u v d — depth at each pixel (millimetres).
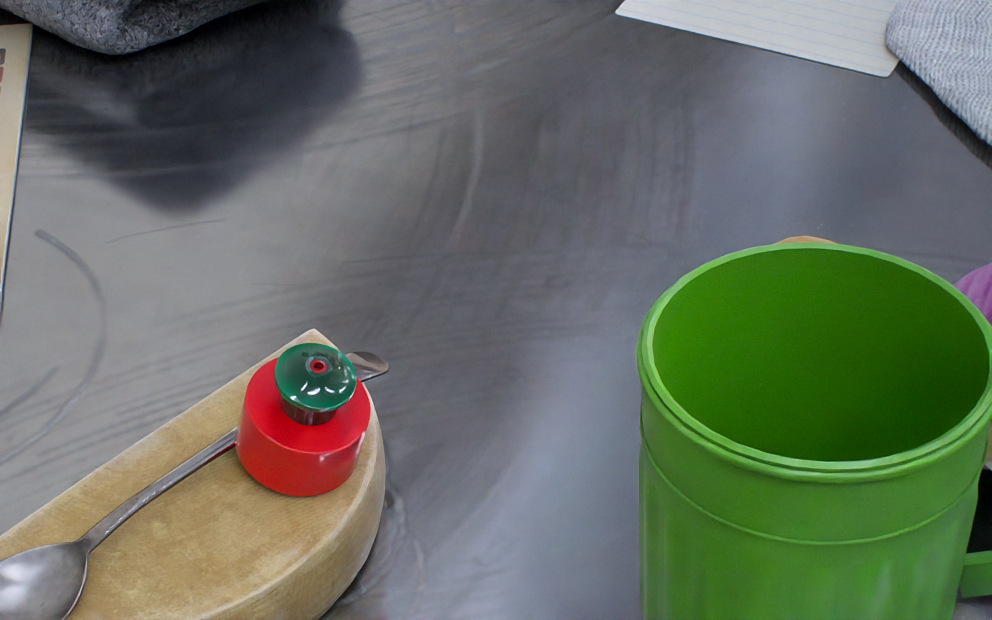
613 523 585
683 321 512
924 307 506
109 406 638
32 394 645
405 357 646
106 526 546
